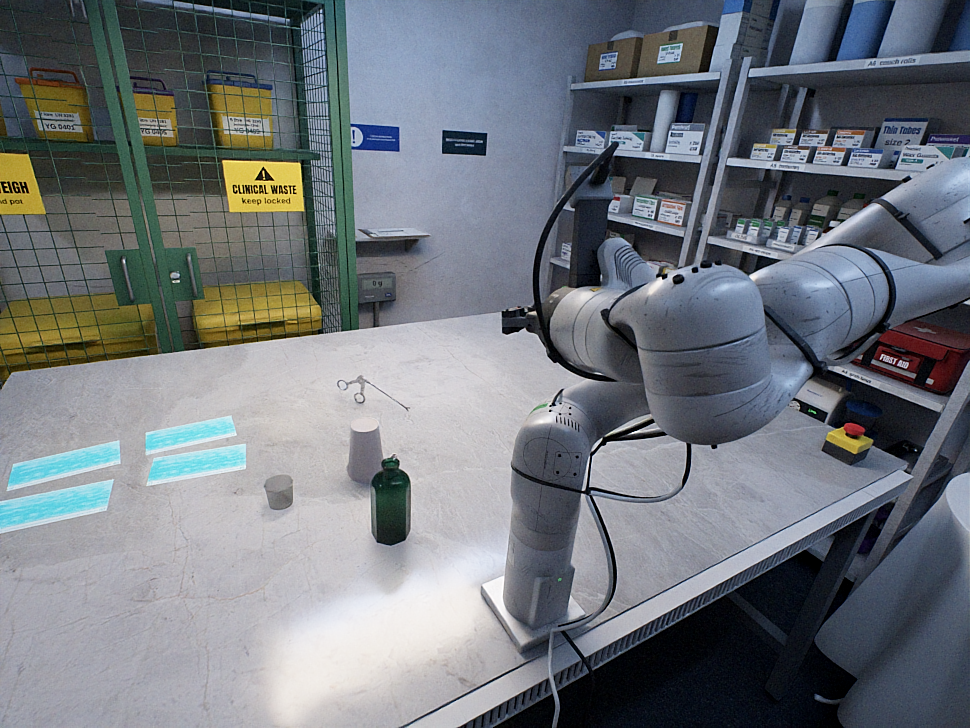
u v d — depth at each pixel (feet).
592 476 3.515
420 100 8.383
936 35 5.574
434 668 2.185
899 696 4.081
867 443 3.817
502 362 5.211
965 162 1.306
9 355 5.380
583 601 2.551
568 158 10.207
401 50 7.948
